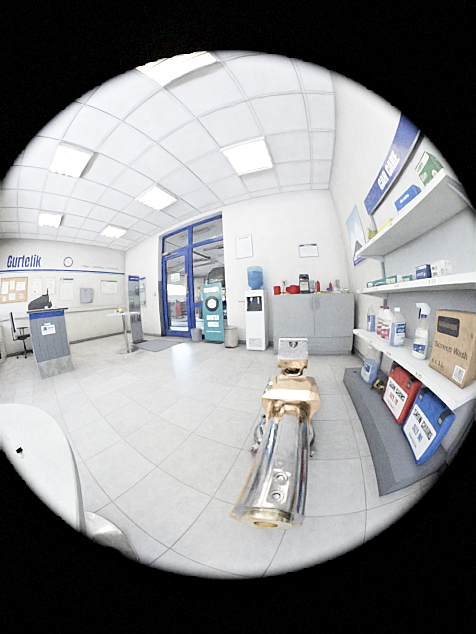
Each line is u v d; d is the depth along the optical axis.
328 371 1.427
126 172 1.296
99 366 1.674
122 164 1.104
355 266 1.633
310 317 1.920
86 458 0.344
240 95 0.408
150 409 0.976
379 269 1.030
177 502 0.290
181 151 1.214
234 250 2.793
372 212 0.857
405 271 0.611
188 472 0.475
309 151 1.137
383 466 0.209
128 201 2.008
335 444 0.531
